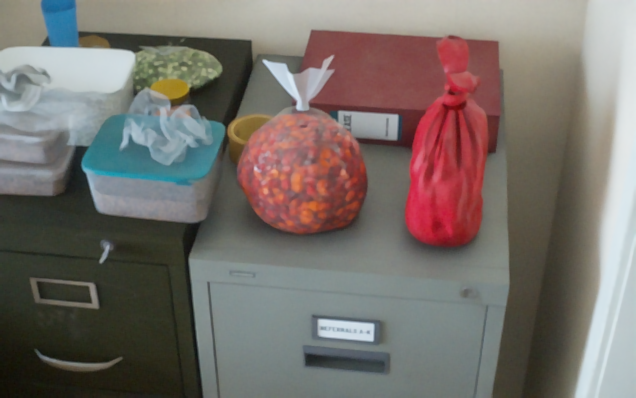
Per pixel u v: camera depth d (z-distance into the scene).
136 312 1.659
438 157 1.478
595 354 1.452
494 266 1.534
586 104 1.828
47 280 1.638
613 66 1.572
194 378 1.733
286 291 1.572
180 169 1.529
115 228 1.567
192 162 1.542
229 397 1.737
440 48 1.497
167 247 1.563
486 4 1.915
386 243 1.578
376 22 1.971
